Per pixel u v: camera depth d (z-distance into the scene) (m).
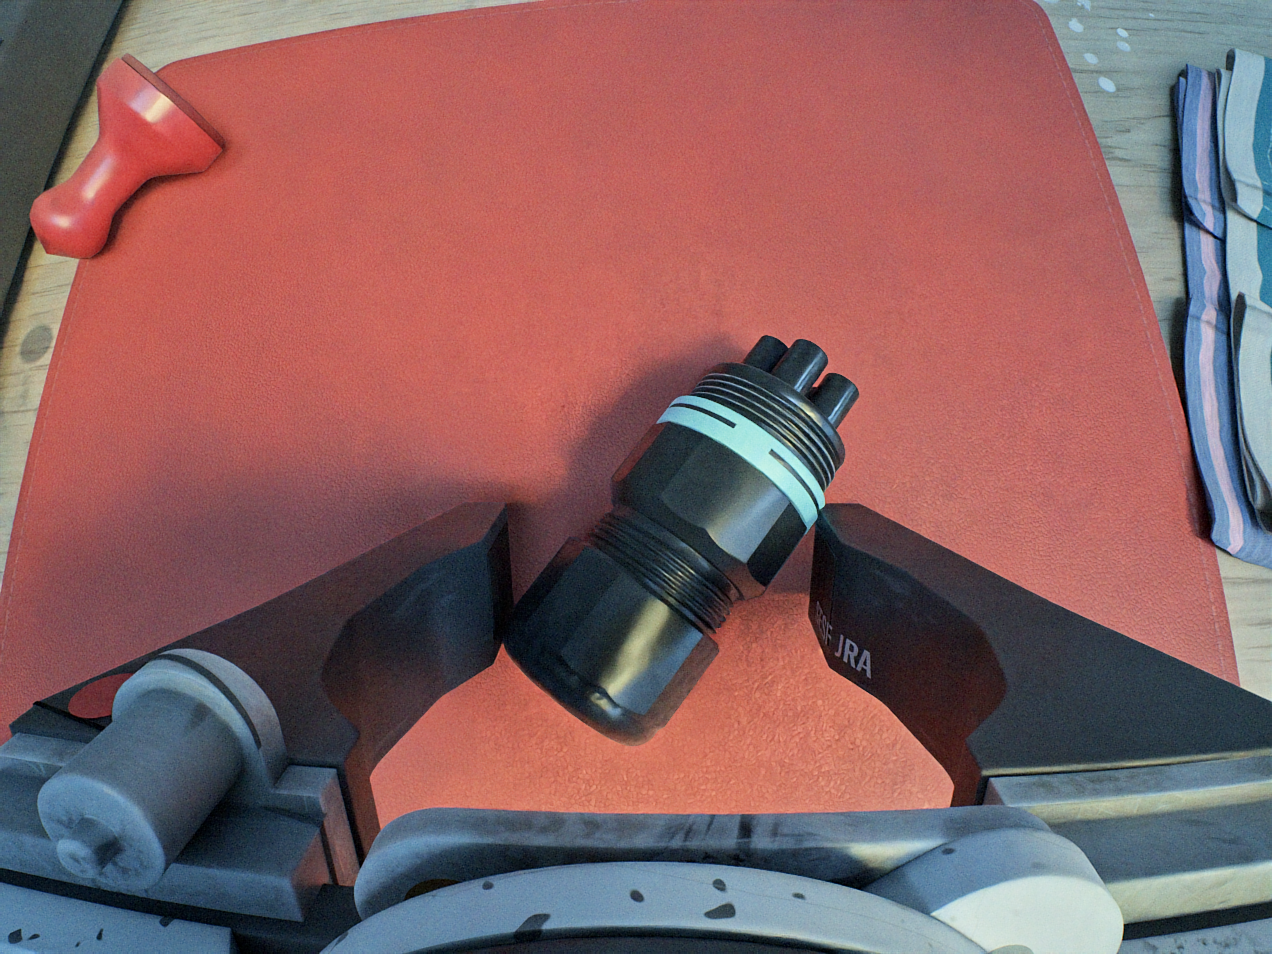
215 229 0.195
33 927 0.050
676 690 0.122
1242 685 0.143
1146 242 0.177
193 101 0.213
